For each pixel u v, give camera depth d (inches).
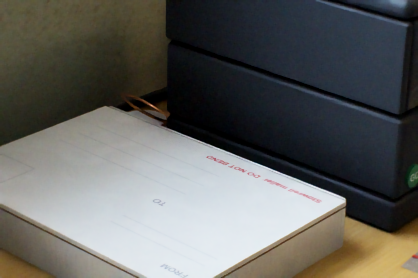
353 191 28.96
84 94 35.24
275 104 29.76
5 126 33.23
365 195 28.77
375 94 27.61
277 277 26.27
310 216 26.84
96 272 25.43
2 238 27.42
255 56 29.73
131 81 36.63
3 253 27.37
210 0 30.19
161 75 37.61
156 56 37.17
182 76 31.66
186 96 31.79
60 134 30.47
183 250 25.32
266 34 29.28
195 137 32.02
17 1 32.24
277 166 30.34
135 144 30.04
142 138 30.38
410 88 27.34
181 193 27.69
